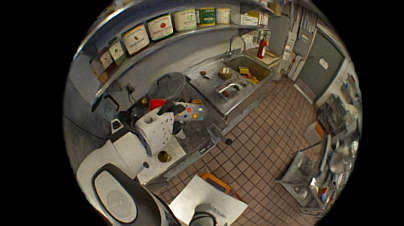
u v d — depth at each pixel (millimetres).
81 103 198
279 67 1907
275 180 1065
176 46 707
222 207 414
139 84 708
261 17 689
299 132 1492
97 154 59
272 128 1597
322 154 474
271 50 1439
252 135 1563
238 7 618
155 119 184
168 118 214
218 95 869
